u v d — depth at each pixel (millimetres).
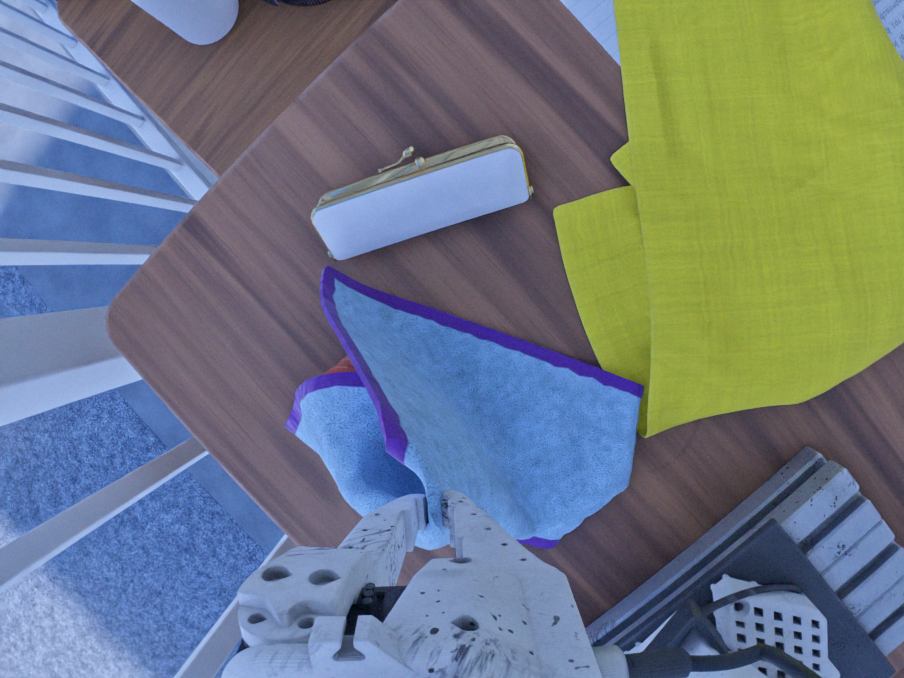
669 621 218
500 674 83
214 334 301
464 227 284
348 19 514
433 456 182
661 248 265
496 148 244
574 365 288
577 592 310
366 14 513
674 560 301
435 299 290
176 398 308
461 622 92
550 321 289
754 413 289
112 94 866
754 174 265
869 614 261
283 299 295
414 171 271
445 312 291
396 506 165
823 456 290
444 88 274
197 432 310
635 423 279
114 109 787
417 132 278
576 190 278
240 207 289
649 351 283
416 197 254
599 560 307
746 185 265
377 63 274
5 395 286
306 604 96
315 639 81
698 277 263
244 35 522
